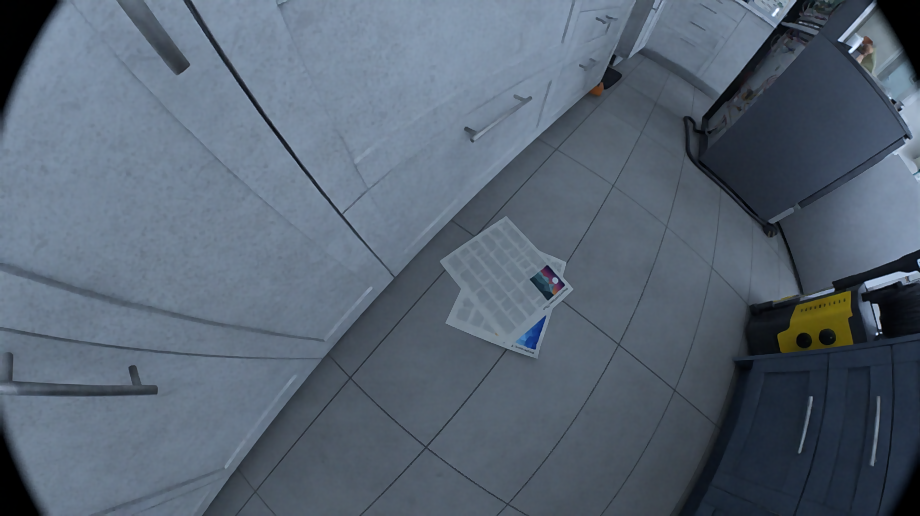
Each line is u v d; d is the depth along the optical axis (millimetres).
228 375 276
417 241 600
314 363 517
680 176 945
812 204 634
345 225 346
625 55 1224
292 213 249
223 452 346
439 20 218
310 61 155
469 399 614
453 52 277
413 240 597
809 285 675
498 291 720
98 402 87
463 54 293
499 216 813
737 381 597
